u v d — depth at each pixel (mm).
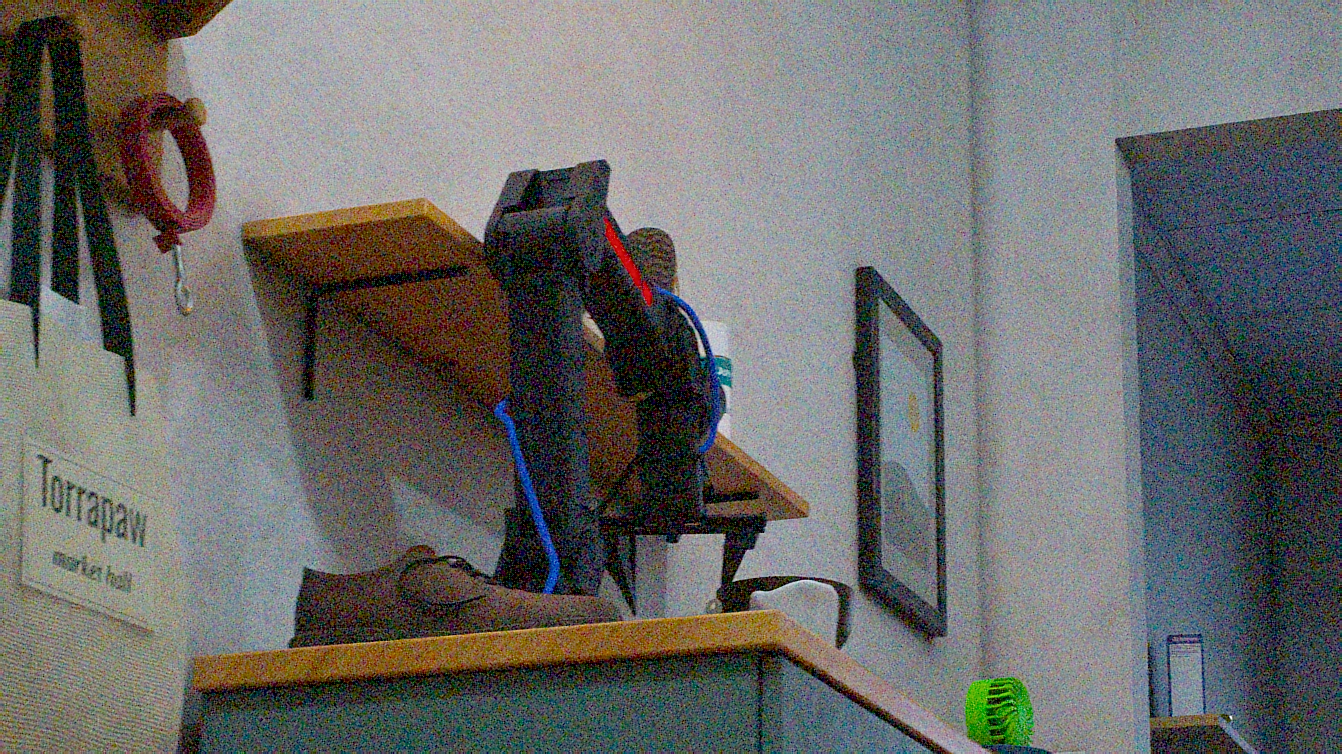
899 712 2368
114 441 2042
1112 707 4528
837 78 4122
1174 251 6254
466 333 2665
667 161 3434
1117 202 4726
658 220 3389
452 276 2496
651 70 3409
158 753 2050
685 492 2691
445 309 2601
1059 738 4546
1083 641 4569
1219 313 6629
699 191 3532
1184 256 6273
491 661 2174
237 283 2428
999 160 4810
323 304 2572
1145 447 5985
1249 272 6367
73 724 1950
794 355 3831
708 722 2112
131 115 2186
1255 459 7287
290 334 2509
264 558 2432
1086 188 4744
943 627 4312
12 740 1890
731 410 3235
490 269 2448
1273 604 7334
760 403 3683
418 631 2254
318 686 2233
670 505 2691
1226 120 4686
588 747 2141
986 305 4759
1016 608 4620
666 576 3318
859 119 4209
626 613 3192
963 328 4671
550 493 2403
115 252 2083
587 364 2750
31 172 2009
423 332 2663
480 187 2915
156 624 2046
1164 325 6292
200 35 2403
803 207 3921
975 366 4724
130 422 2062
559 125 3126
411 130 2773
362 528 2607
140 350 2272
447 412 2798
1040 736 4558
